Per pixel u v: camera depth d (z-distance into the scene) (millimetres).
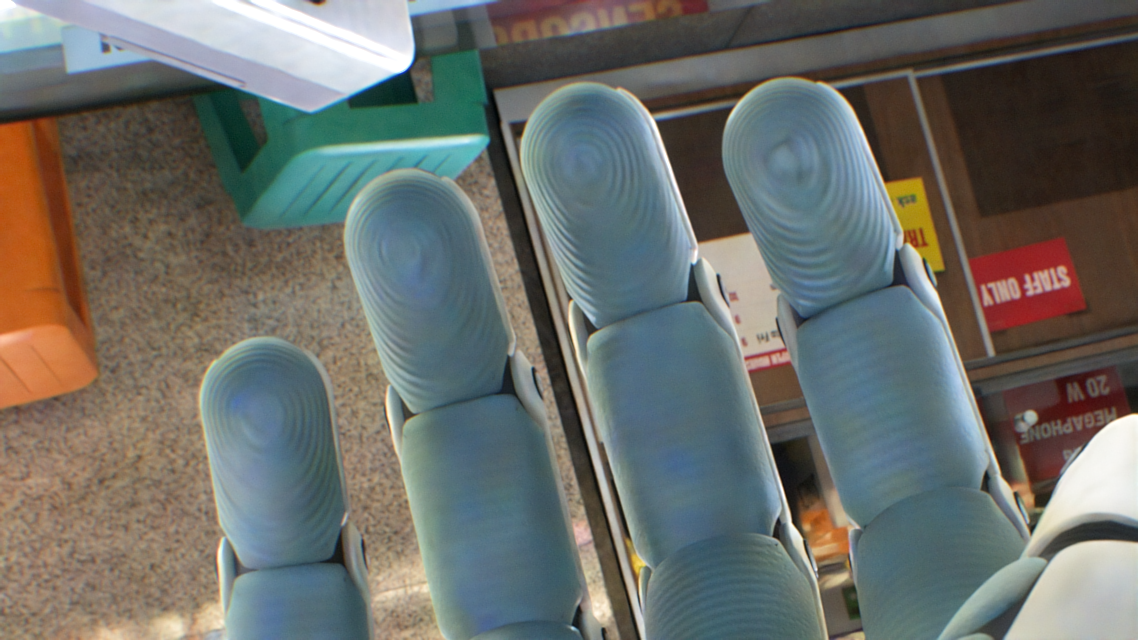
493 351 221
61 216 2747
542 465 223
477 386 221
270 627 209
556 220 223
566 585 222
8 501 2799
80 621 2800
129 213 2894
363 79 383
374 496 2921
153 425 2861
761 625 213
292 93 383
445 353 219
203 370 2888
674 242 225
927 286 222
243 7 350
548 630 218
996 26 3629
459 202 218
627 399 225
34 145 2498
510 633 217
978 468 217
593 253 223
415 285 216
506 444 221
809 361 221
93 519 2823
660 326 224
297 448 207
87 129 2896
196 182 2923
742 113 217
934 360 219
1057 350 3525
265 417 205
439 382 220
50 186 2753
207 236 2916
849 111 219
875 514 217
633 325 225
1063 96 3622
